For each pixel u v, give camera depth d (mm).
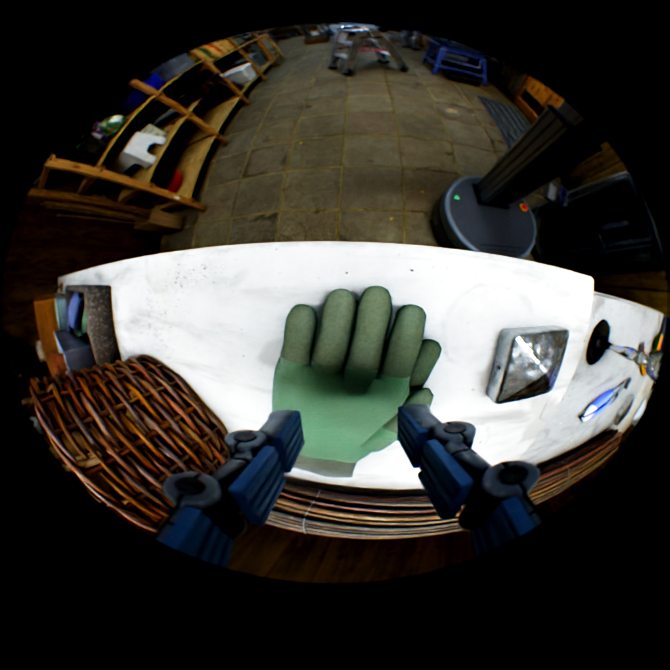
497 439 139
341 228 1072
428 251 138
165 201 1077
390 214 1013
